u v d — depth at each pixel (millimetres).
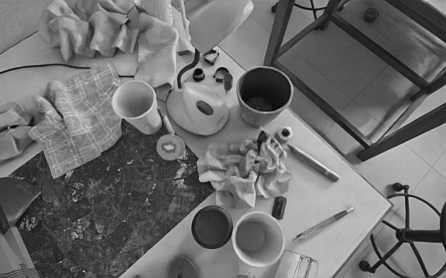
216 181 488
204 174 488
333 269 453
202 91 527
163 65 578
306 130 544
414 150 1462
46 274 443
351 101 1568
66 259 452
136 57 604
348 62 1666
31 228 469
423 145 1473
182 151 488
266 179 503
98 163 514
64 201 487
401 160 1440
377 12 1756
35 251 456
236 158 508
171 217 480
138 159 517
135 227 473
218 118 522
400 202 1360
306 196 497
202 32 258
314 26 1589
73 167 505
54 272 445
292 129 545
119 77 584
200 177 484
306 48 1700
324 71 1639
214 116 519
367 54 1690
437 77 1389
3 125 498
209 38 255
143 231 470
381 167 1425
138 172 508
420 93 1493
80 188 496
